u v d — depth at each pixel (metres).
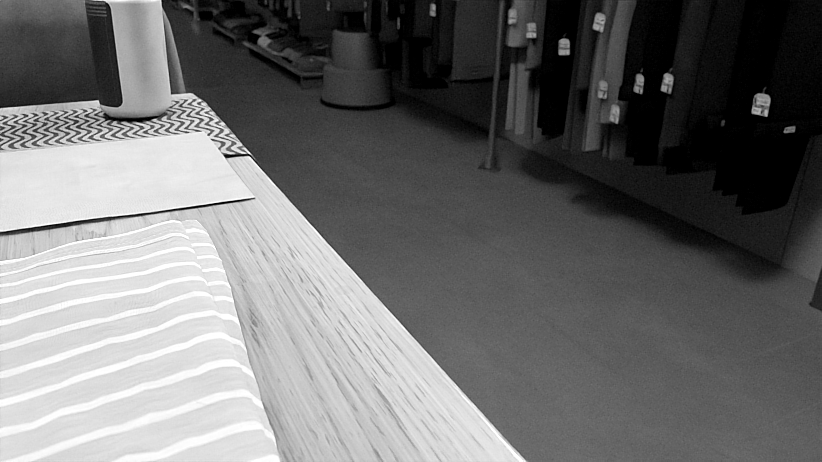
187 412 0.215
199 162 0.509
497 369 1.558
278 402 0.254
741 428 1.383
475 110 3.620
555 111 2.401
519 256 2.125
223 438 0.205
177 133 0.586
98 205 0.421
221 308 0.288
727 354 1.640
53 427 0.210
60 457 0.197
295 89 4.336
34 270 0.306
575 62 2.135
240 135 3.304
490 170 2.891
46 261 0.315
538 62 2.322
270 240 0.389
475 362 1.582
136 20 0.584
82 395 0.224
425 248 2.158
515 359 1.598
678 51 1.731
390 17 3.296
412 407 0.254
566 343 1.669
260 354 0.283
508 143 3.318
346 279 0.348
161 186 0.460
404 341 0.296
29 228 0.394
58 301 0.275
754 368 1.587
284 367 0.275
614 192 2.708
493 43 2.842
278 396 0.257
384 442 0.236
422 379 0.271
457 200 2.566
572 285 1.955
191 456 0.197
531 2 2.349
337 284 0.342
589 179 2.848
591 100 2.061
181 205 0.429
